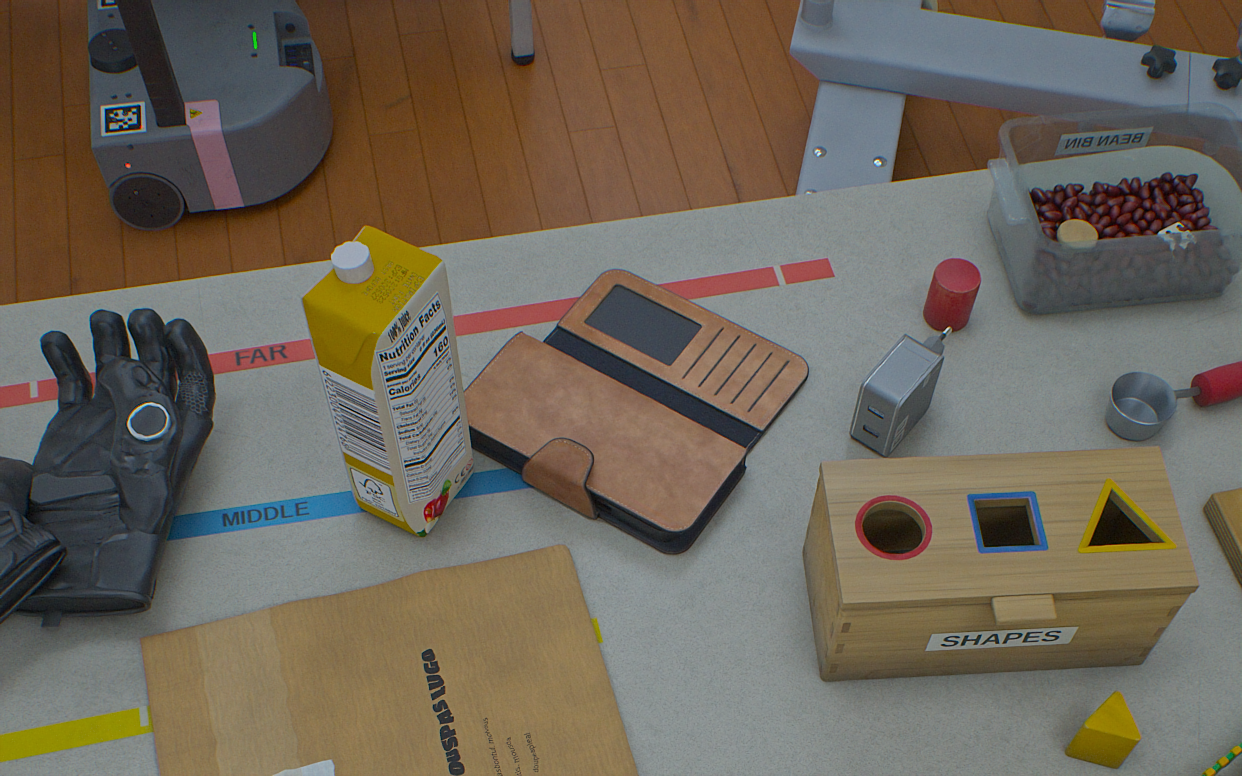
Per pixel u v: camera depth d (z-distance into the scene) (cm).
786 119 216.9
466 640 87.0
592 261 102.1
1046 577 79.9
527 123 214.9
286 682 85.3
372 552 90.4
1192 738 86.2
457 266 101.5
